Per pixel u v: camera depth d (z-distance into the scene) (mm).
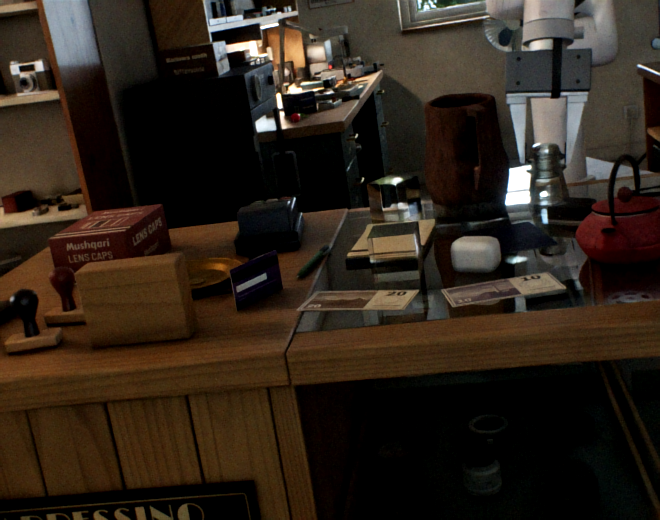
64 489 1054
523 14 1457
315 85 4574
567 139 1376
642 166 5578
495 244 1096
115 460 1034
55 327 1156
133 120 2814
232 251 1395
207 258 1317
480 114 1284
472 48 5794
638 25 5630
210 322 1080
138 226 1353
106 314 1037
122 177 2787
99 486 1046
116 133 2781
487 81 5840
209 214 2870
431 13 5903
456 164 1341
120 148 2815
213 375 966
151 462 1029
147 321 1033
